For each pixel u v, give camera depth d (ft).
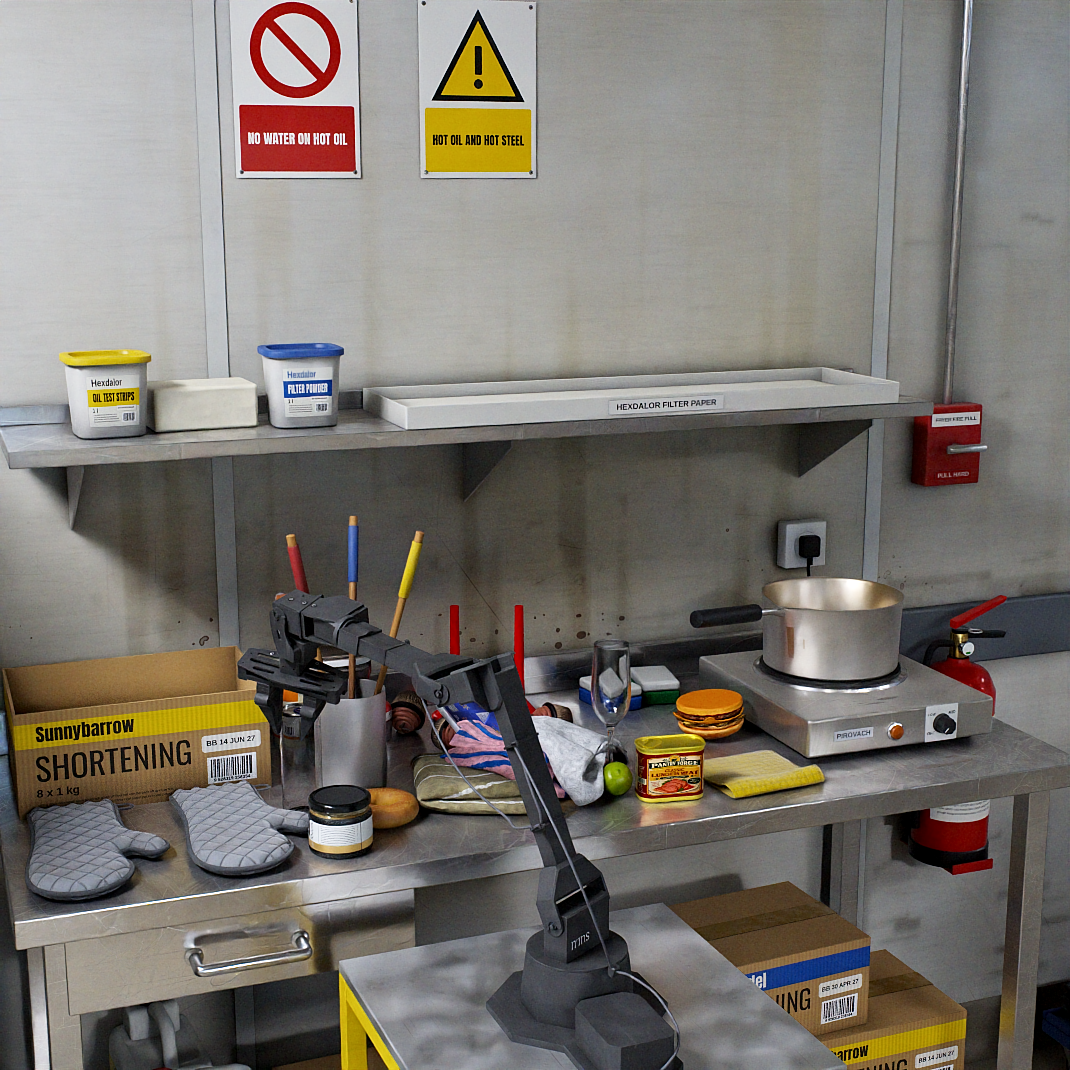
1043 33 9.931
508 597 9.409
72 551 8.486
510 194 8.943
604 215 9.160
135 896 6.813
